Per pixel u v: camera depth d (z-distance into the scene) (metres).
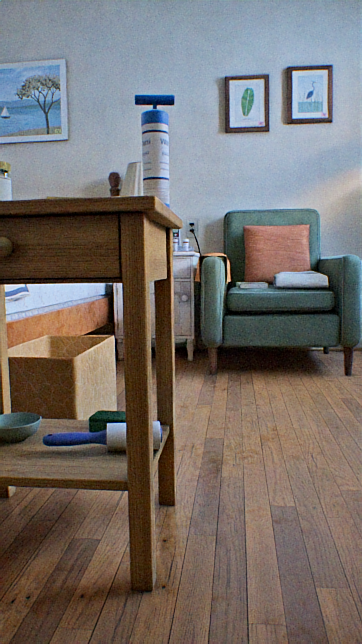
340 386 2.252
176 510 1.121
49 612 0.784
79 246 0.789
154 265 0.928
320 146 3.099
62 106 3.213
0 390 1.158
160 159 1.047
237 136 3.145
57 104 3.215
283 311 2.456
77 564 0.916
